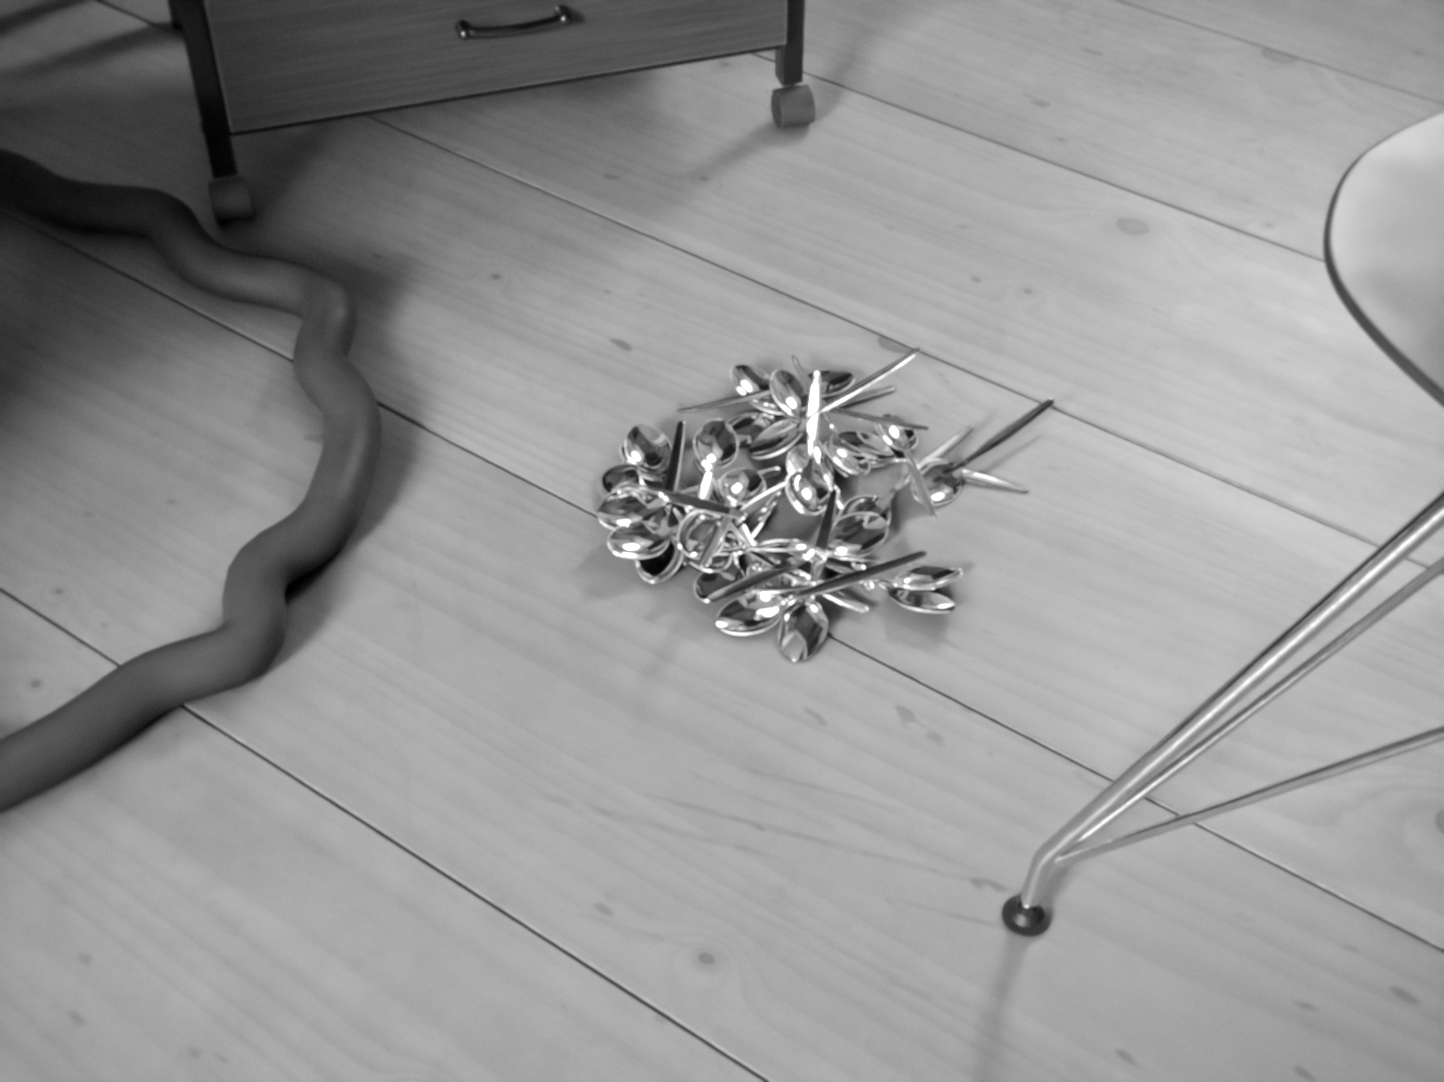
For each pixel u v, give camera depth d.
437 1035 1.009
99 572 1.260
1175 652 1.205
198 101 1.483
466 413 1.376
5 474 1.330
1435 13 1.790
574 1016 1.017
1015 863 1.088
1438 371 0.657
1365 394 1.387
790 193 1.577
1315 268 1.499
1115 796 0.969
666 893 1.074
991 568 1.260
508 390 1.394
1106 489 1.315
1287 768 1.137
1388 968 1.036
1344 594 0.840
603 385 1.398
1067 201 1.567
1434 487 1.315
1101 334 1.439
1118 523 1.290
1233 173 1.597
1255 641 1.211
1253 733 1.157
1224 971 1.036
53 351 1.429
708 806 1.118
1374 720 1.164
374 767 1.140
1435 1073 0.991
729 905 1.068
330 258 1.514
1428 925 1.056
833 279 1.491
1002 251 1.517
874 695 1.180
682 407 1.380
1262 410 1.375
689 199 1.571
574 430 1.362
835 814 1.113
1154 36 1.761
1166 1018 1.015
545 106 1.676
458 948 1.048
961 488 1.316
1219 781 1.130
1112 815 0.999
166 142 1.637
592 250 1.520
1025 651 1.206
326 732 1.160
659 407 1.380
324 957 1.044
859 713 1.169
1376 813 1.113
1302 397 1.385
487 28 1.482
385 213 1.559
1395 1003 1.021
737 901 1.070
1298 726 1.161
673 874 1.083
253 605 1.184
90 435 1.360
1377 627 1.220
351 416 1.314
